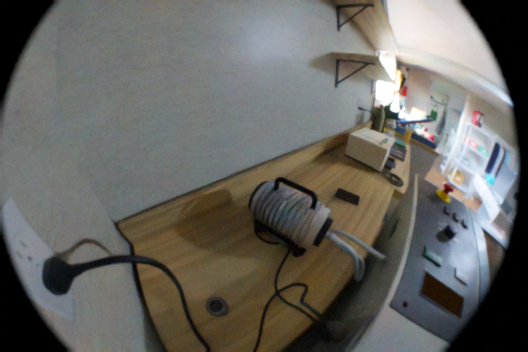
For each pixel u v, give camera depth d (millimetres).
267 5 248
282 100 424
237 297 207
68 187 118
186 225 343
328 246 291
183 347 113
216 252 287
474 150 902
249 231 337
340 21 412
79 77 112
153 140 261
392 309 84
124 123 209
